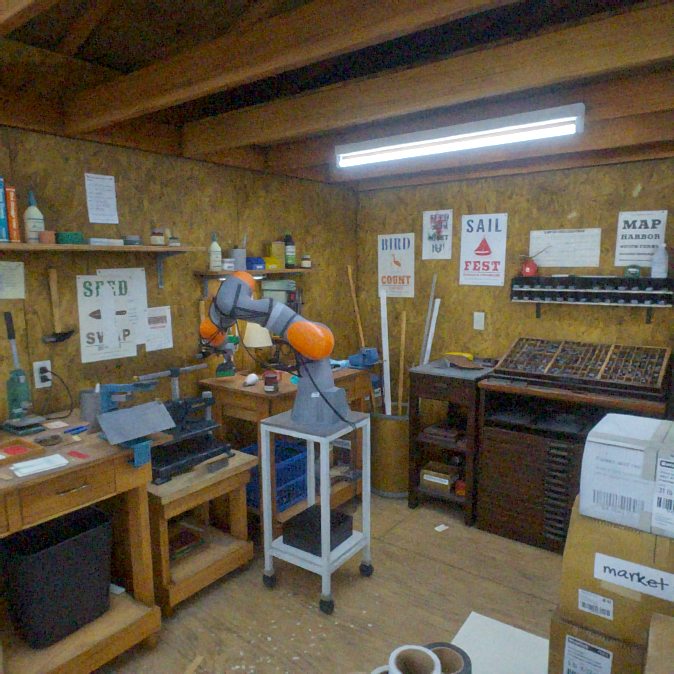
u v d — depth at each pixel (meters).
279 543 2.552
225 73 1.649
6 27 1.245
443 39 3.119
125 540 2.491
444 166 3.175
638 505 1.145
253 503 2.970
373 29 1.321
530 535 2.918
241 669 2.054
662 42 1.465
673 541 1.110
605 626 1.213
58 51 2.295
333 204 3.837
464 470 3.291
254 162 3.150
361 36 1.343
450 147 2.463
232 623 2.317
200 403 2.605
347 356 4.129
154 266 2.718
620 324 3.064
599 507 1.197
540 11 3.046
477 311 3.579
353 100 2.088
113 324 2.564
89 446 1.925
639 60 1.502
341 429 2.346
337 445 3.758
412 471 3.333
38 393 2.315
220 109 2.970
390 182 3.818
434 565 2.743
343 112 2.123
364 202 4.017
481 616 1.888
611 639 1.205
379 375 3.771
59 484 1.769
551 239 3.236
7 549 1.839
